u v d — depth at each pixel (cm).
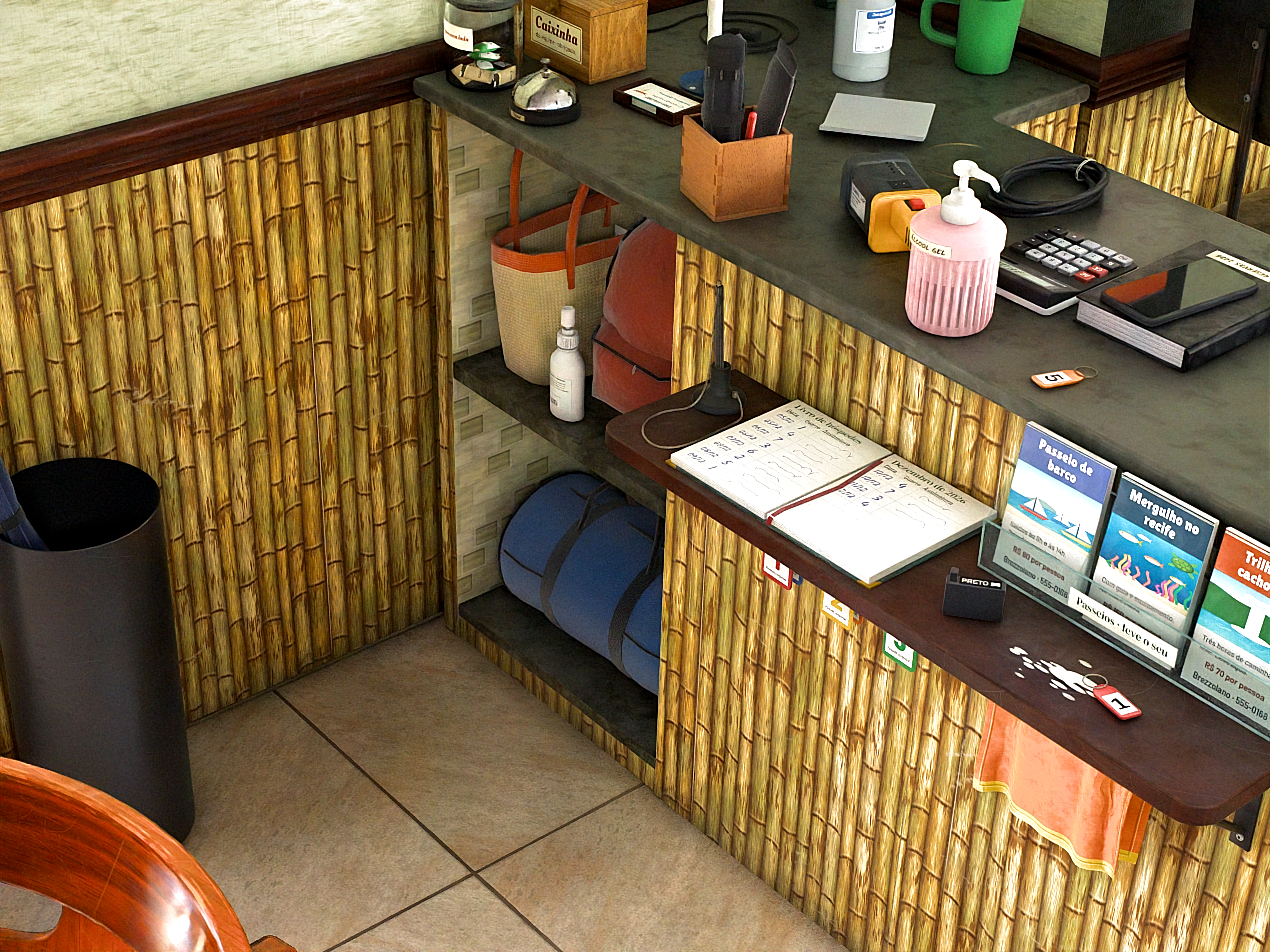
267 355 266.8
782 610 241.0
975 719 221.2
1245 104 264.4
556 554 287.2
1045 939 224.1
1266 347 206.2
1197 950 206.8
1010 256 218.8
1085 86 263.0
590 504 285.9
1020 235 226.0
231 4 242.1
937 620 194.0
